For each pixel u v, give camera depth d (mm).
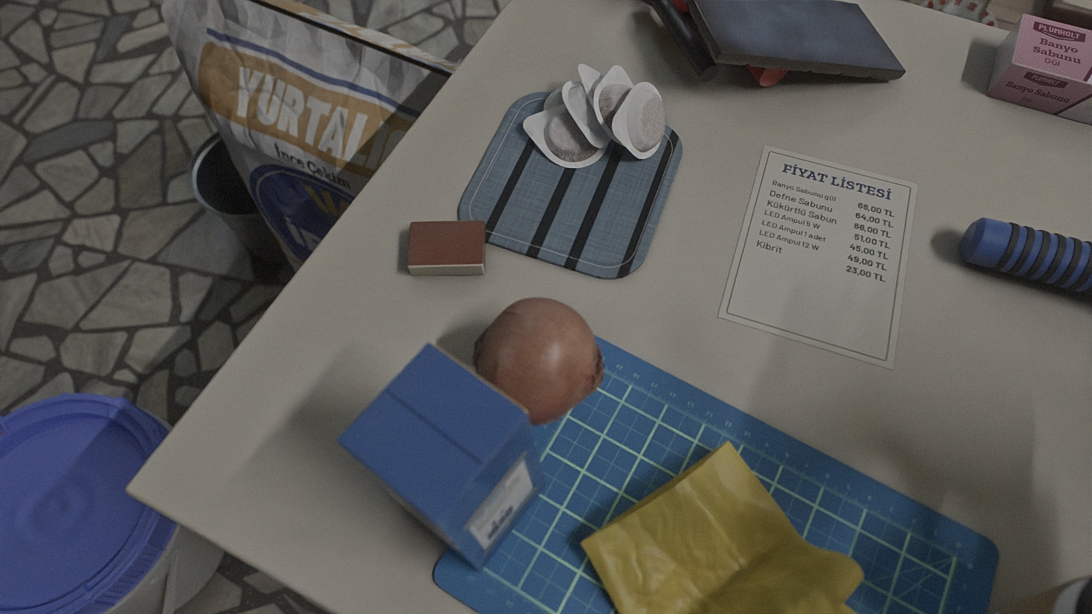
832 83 565
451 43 1668
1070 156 528
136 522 908
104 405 962
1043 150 531
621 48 585
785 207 506
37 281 1356
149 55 1647
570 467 413
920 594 381
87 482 932
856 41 556
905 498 405
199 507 405
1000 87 547
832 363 448
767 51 508
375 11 1721
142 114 1559
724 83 566
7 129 1536
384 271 481
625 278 478
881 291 473
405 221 501
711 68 538
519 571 385
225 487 411
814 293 472
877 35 572
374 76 802
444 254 468
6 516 912
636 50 584
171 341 1294
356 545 395
